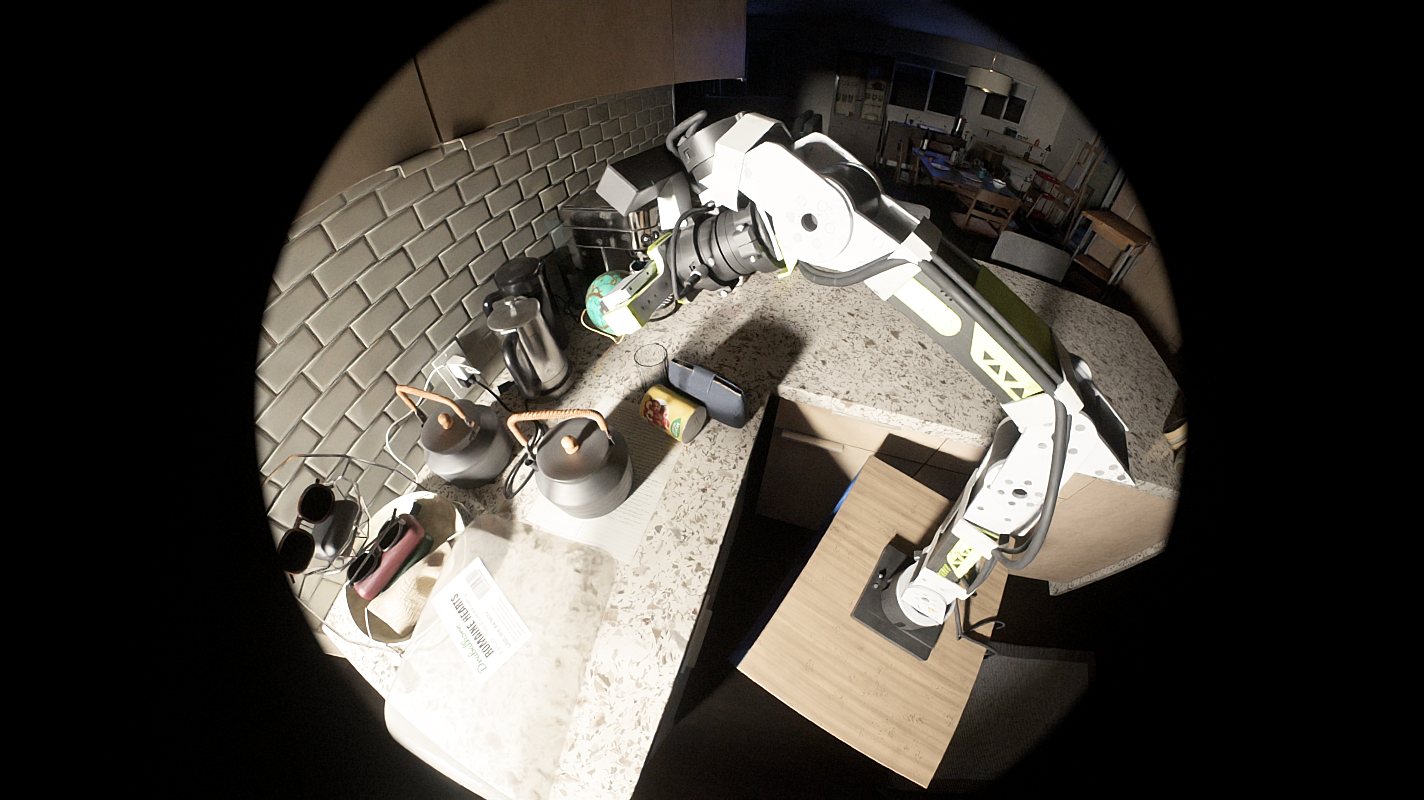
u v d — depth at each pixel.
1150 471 0.569
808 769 0.872
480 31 0.211
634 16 0.388
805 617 0.495
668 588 0.484
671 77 0.551
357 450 0.454
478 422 0.550
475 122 0.258
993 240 2.553
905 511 0.603
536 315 0.597
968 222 2.683
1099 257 2.698
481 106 0.256
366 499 0.479
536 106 0.318
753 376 0.758
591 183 0.879
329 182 0.159
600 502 0.503
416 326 0.527
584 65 0.353
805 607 0.505
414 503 0.484
